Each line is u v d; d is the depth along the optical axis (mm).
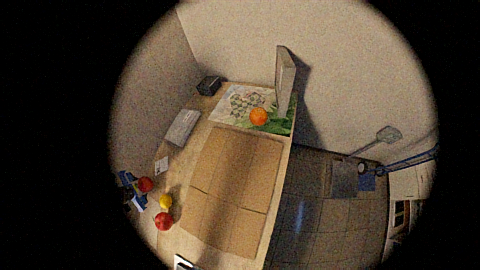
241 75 571
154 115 329
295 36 321
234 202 309
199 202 293
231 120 463
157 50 218
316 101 635
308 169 1212
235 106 491
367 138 800
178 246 194
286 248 782
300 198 1057
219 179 340
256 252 232
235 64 502
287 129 453
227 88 571
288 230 888
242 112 475
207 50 415
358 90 453
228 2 198
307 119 823
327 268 612
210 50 417
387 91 366
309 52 373
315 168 1219
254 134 437
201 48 400
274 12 240
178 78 408
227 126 449
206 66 520
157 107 336
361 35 219
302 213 978
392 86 326
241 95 540
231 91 556
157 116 349
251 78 583
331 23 228
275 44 373
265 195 327
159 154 361
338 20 208
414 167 647
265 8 227
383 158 1051
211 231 249
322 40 305
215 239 237
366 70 338
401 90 309
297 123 906
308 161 1257
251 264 208
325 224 906
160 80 305
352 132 799
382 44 201
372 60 283
